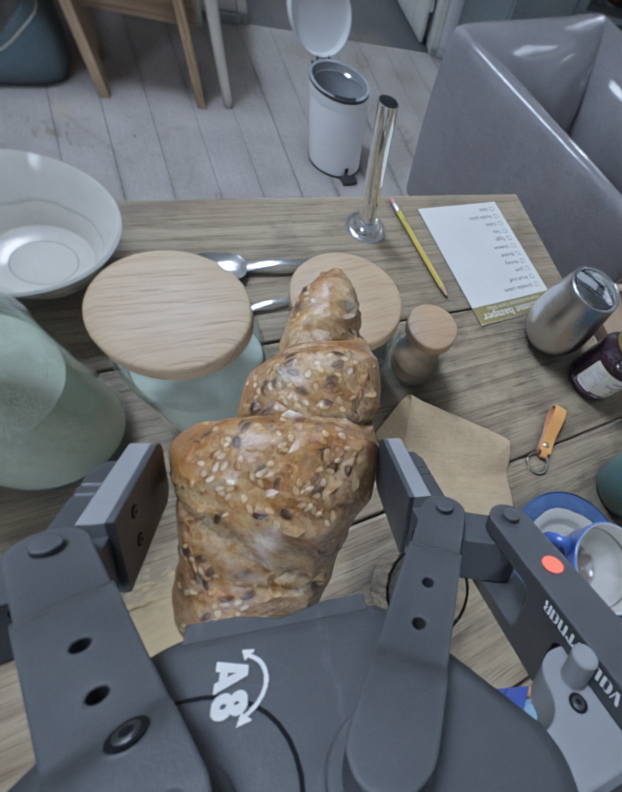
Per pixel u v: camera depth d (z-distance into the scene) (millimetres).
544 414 494
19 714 257
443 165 1034
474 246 560
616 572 405
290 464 107
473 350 493
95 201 343
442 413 426
